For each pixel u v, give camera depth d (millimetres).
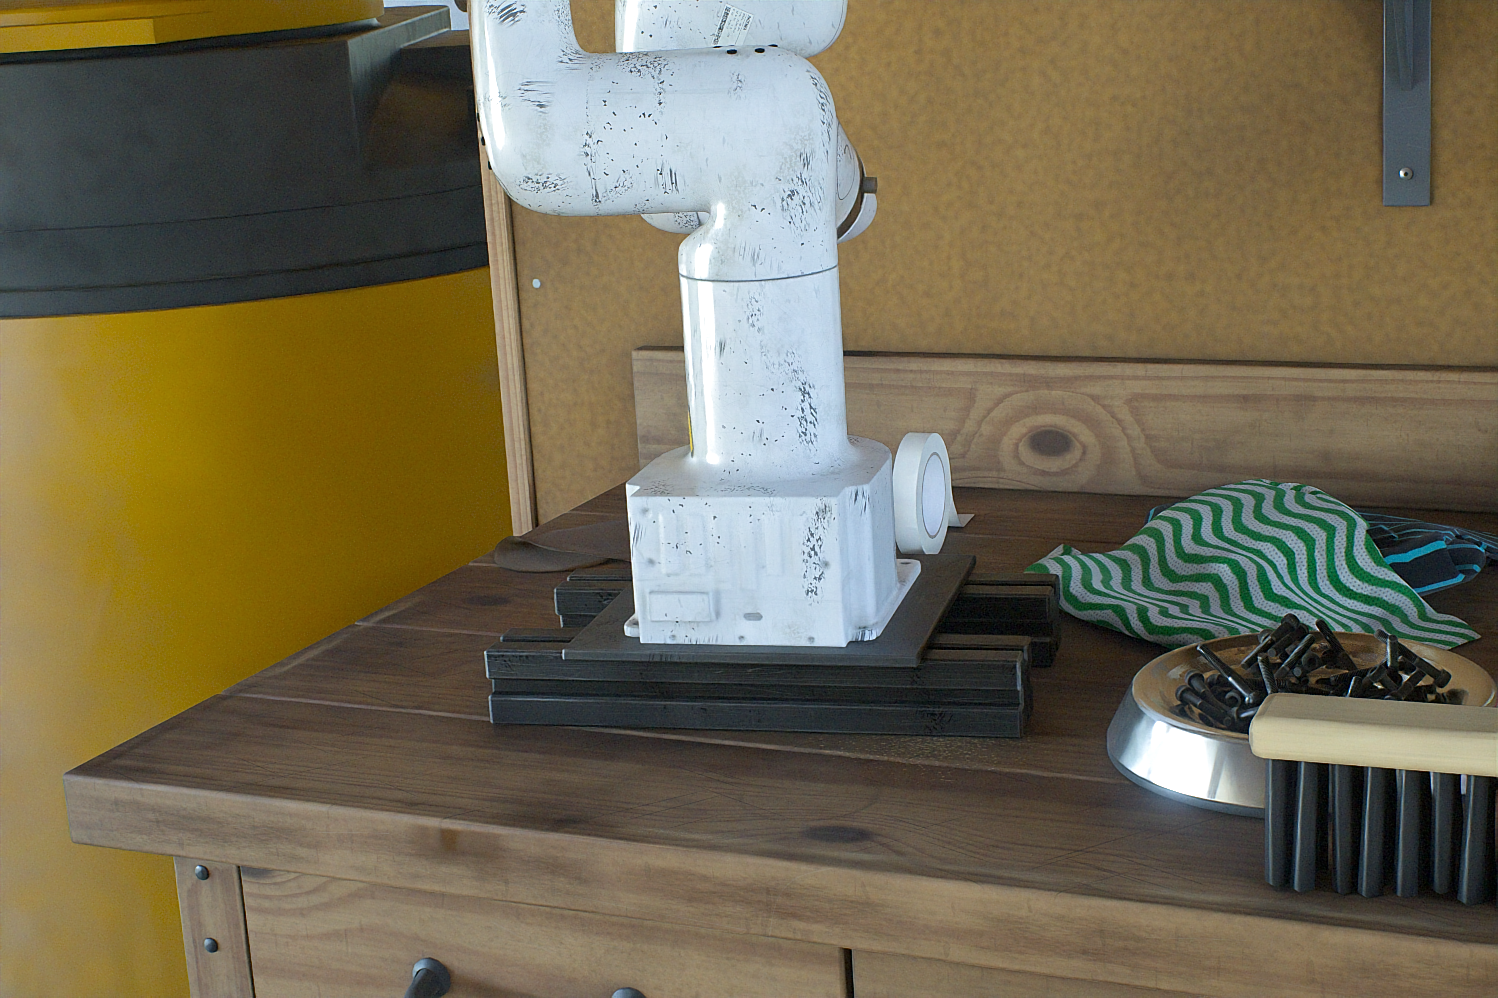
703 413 1228
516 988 1185
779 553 1186
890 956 1093
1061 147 1601
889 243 1669
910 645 1188
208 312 2260
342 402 2298
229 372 2269
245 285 2277
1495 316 1512
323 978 1235
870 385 1680
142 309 2266
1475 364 1525
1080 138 1595
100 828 1221
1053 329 1635
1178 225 1582
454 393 2356
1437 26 1484
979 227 1639
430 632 1420
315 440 2292
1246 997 982
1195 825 1068
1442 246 1515
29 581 2300
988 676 1180
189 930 1267
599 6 1716
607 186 1198
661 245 1742
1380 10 1496
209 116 2201
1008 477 1654
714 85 1183
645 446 1767
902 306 1676
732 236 1194
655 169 1190
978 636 1215
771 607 1196
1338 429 1552
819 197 1199
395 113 2352
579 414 1805
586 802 1140
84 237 2220
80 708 2325
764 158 1182
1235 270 1573
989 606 1287
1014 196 1623
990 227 1636
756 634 1201
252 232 2241
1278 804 988
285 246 2253
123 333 2255
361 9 2370
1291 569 1358
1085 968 1009
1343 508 1376
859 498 1194
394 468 2331
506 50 1192
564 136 1187
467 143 2344
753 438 1216
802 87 1189
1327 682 1192
